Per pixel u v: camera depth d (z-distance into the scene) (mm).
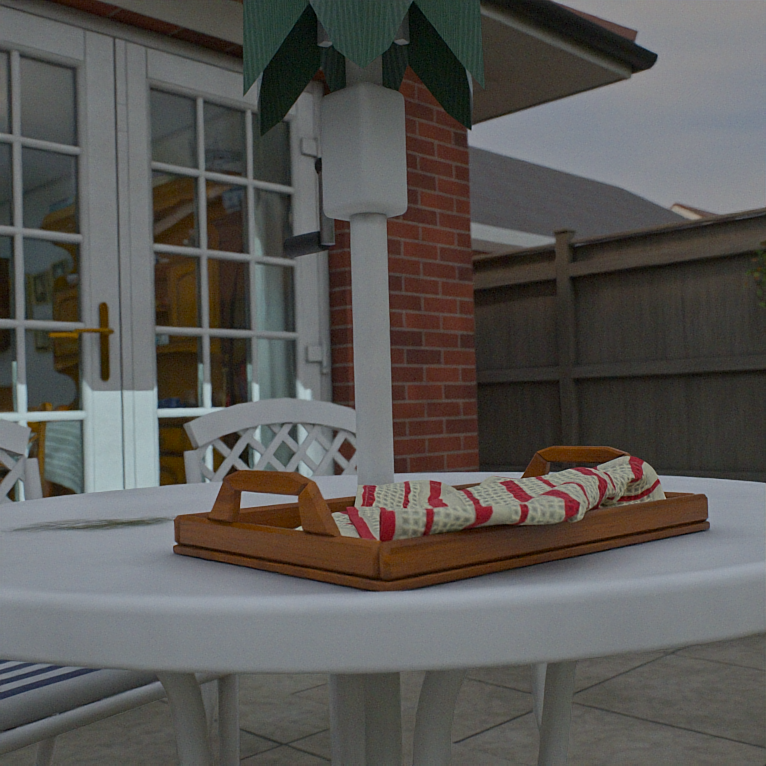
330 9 878
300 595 517
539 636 509
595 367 5736
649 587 528
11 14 2890
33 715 1202
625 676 2760
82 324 3027
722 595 545
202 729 925
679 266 5424
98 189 3074
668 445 5476
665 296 5486
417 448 3970
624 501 781
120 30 3163
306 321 3684
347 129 963
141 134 3195
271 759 2183
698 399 5348
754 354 5121
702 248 5255
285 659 502
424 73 1076
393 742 959
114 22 3148
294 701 2614
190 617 510
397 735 963
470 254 4268
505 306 6296
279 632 503
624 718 2397
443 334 4116
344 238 3722
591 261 5753
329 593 520
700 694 2572
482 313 6434
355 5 861
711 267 5290
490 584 549
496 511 566
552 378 5954
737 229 5186
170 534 820
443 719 756
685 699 2533
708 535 720
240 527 636
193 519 684
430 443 4029
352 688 1143
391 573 526
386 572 526
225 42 3366
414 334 3984
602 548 654
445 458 4094
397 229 3935
